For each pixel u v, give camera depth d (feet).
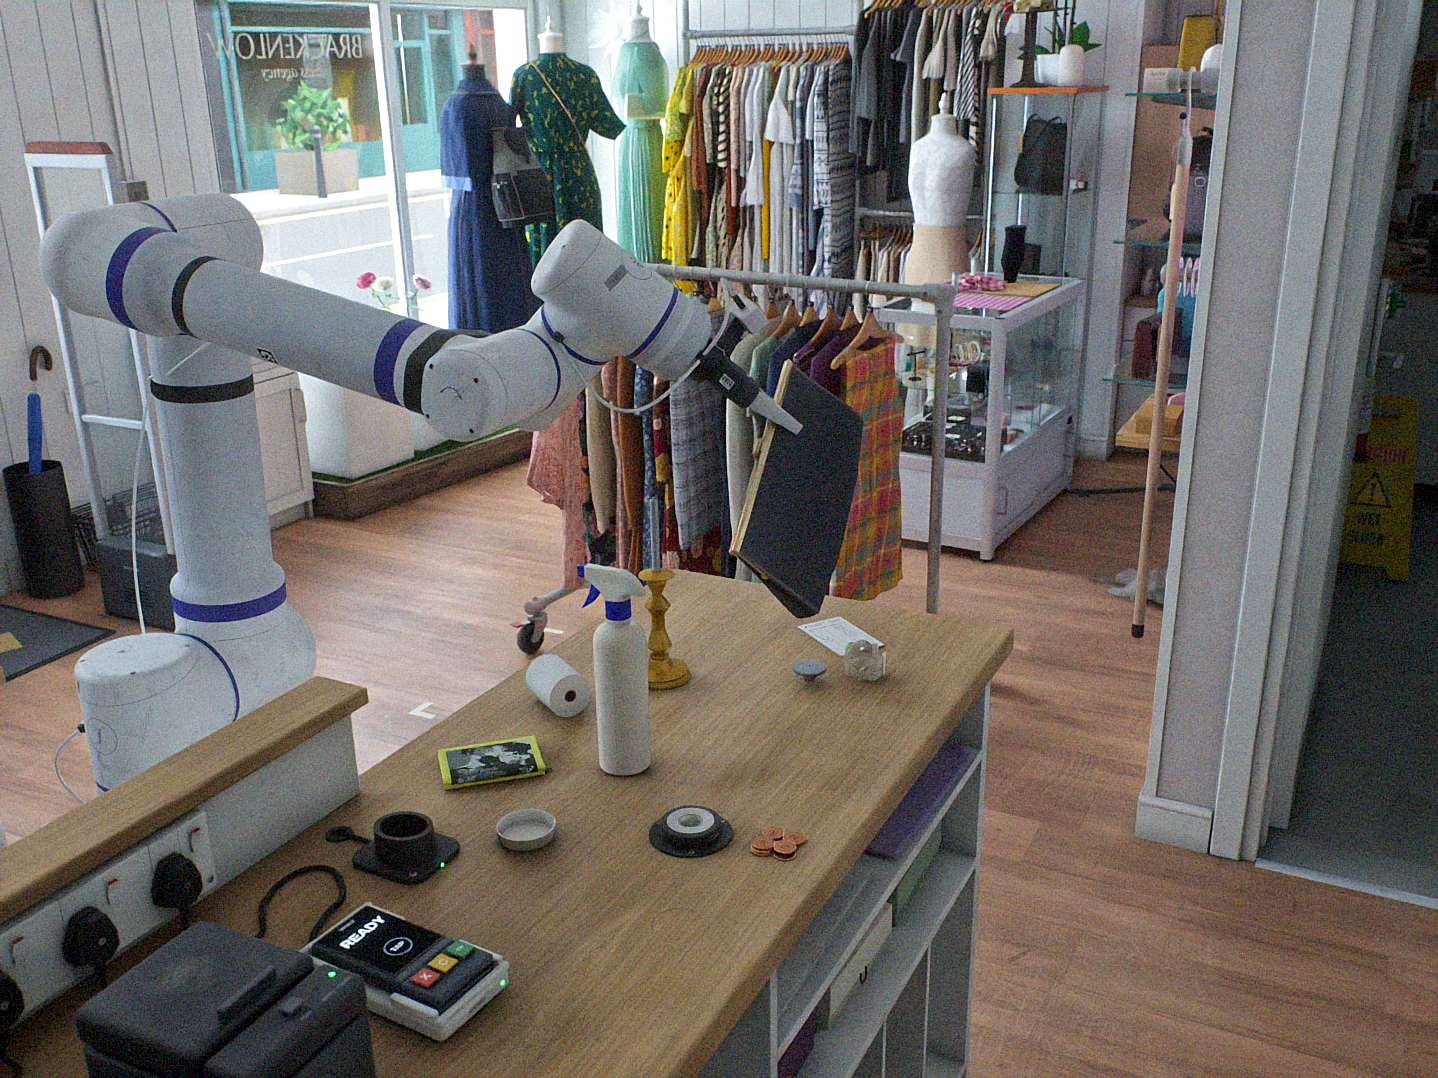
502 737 5.740
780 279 11.815
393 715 12.529
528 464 20.319
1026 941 9.167
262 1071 3.279
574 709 5.906
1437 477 17.484
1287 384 8.811
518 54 23.557
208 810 4.618
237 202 5.871
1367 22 8.007
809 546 5.100
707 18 22.403
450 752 5.520
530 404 4.818
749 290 22.006
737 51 21.182
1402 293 17.005
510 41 23.550
